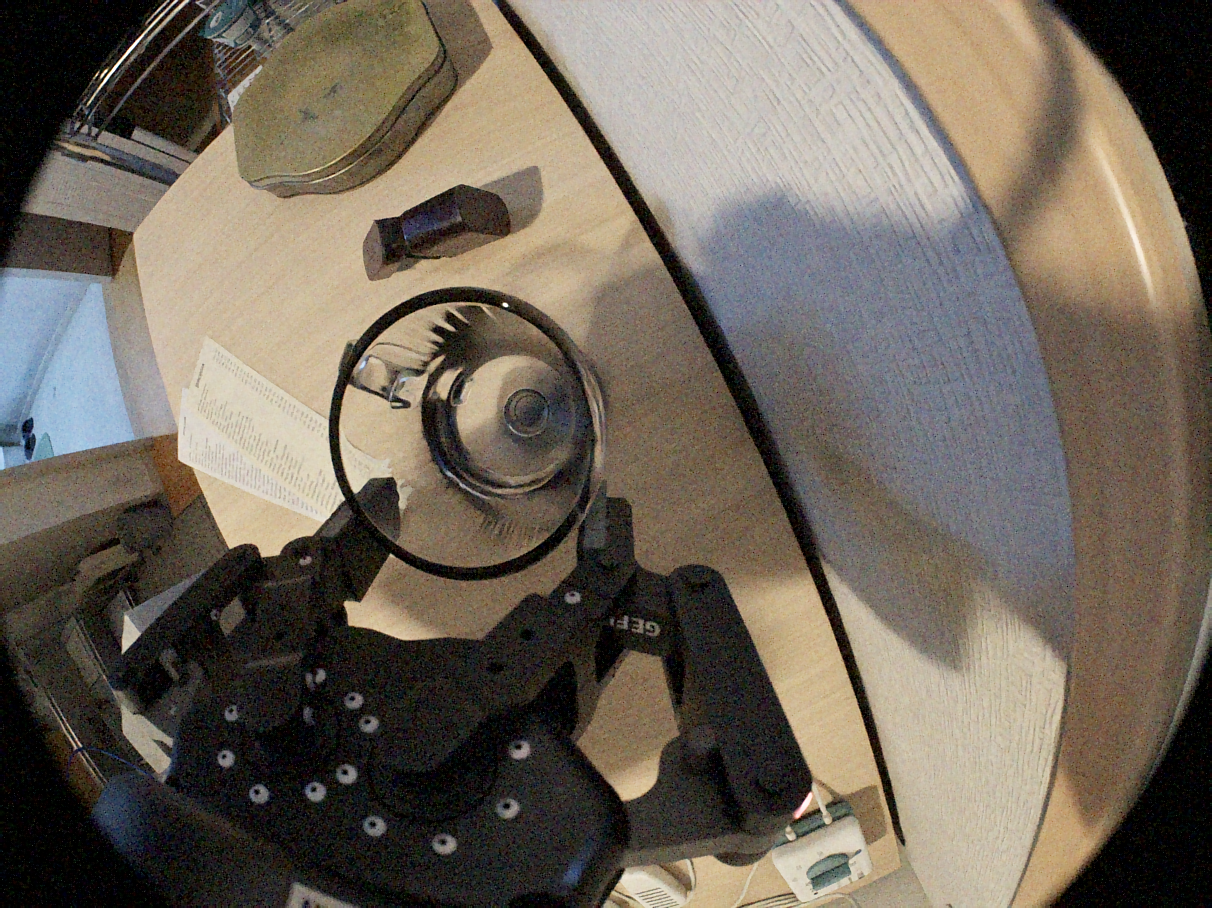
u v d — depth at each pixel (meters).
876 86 0.057
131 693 0.054
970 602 0.110
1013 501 0.077
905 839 0.329
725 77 0.100
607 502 0.139
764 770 0.056
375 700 0.069
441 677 0.068
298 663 0.064
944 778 0.171
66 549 0.914
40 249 0.710
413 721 0.057
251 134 0.201
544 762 0.061
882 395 0.121
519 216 0.249
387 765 0.051
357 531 0.123
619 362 0.259
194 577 0.489
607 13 0.131
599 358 0.259
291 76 0.195
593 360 0.260
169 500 1.291
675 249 0.261
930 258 0.073
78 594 1.028
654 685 0.287
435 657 0.079
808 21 0.059
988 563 0.095
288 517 0.278
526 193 0.247
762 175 0.118
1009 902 0.088
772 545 0.272
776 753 0.059
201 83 1.045
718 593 0.095
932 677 0.159
